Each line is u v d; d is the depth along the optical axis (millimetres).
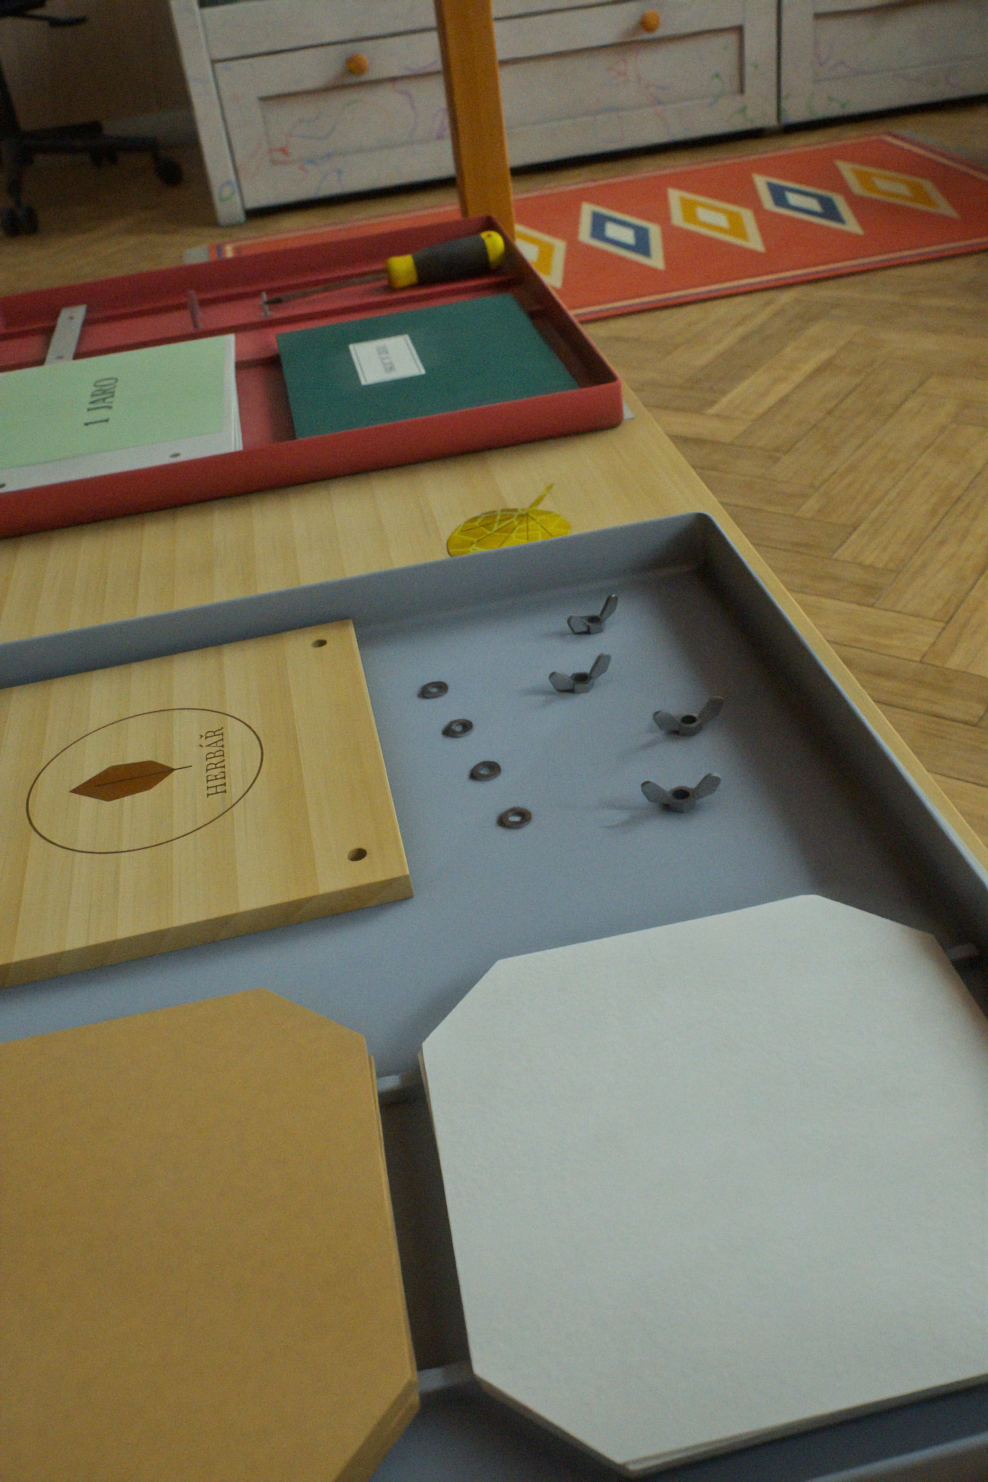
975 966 433
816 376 1407
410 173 2260
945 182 1963
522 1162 377
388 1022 444
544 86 2230
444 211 2142
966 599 1007
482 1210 365
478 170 1197
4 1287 349
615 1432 311
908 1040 397
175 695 608
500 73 2205
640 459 803
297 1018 419
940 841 448
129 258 2144
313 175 2232
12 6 2213
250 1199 364
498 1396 325
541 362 913
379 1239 349
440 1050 414
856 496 1168
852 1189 357
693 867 490
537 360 917
